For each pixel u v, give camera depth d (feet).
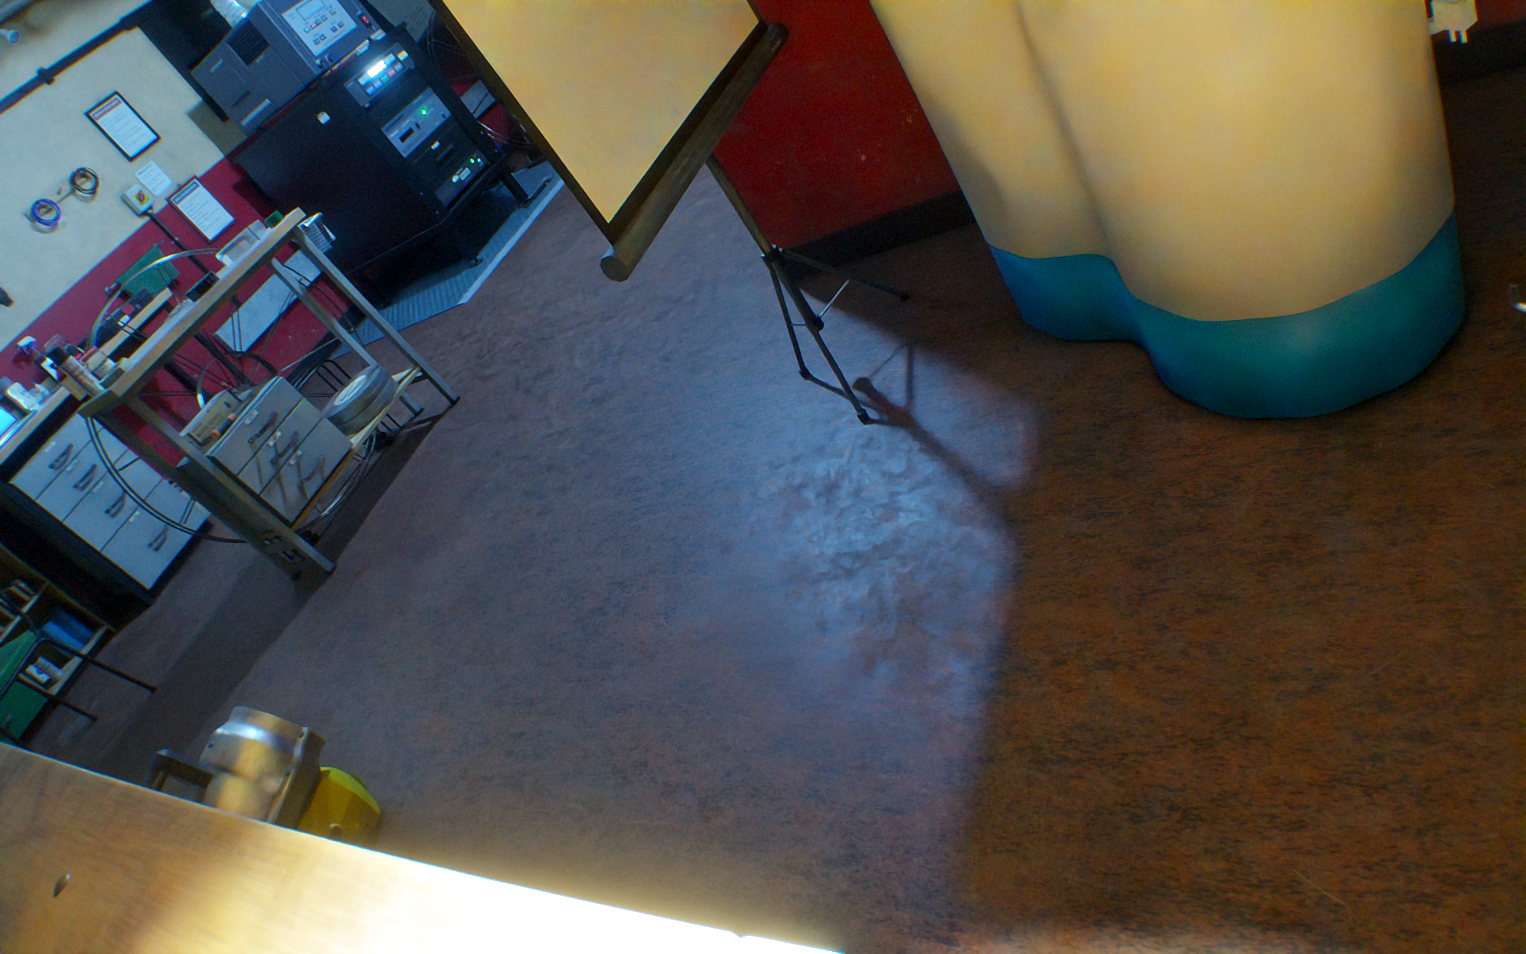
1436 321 3.961
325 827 5.651
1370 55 3.152
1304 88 3.222
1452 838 2.789
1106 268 5.003
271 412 9.233
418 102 14.992
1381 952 2.687
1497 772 2.838
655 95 5.372
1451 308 3.998
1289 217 3.568
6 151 12.898
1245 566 3.964
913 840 3.925
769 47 6.400
